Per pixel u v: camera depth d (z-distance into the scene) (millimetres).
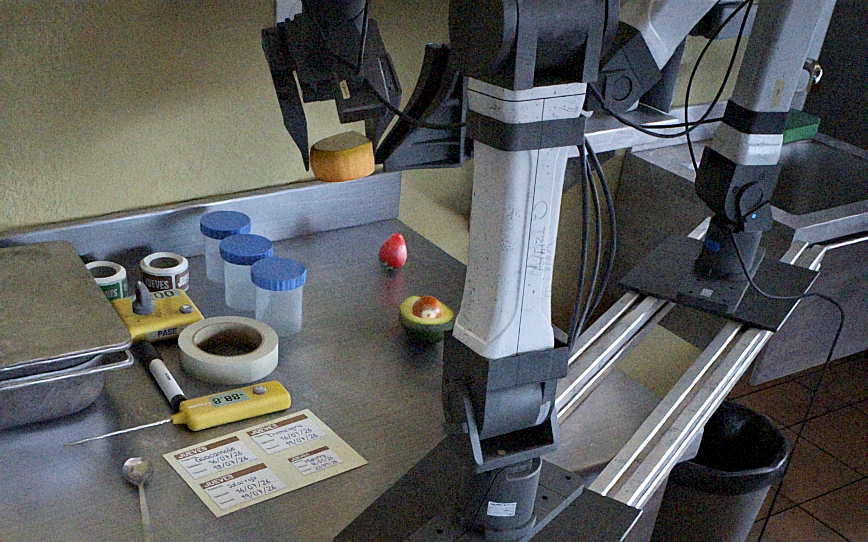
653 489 962
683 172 1595
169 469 974
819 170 1757
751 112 1100
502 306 719
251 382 1105
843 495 2456
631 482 916
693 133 1704
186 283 1269
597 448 1031
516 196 676
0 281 1085
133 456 988
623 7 1032
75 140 1214
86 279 1090
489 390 745
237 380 1098
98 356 1007
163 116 1251
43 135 1192
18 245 1223
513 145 653
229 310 1236
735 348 1123
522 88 630
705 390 1049
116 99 1211
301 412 1060
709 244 1219
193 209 1311
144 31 1183
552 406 784
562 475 892
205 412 1021
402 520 850
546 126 653
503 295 715
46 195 1234
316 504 940
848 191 1721
